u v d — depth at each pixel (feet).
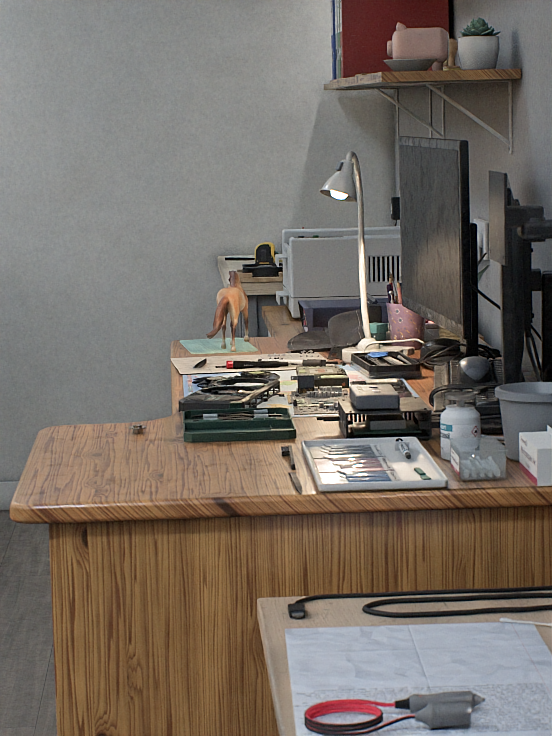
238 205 19.455
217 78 19.269
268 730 8.311
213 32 19.205
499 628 7.428
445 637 7.322
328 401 10.545
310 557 8.217
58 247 19.410
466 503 8.156
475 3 14.161
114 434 9.740
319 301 14.551
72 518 8.069
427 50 12.958
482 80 12.748
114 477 8.604
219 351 12.890
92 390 19.628
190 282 19.534
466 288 10.568
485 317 14.162
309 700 6.590
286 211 19.491
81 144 19.282
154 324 19.572
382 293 15.227
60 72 19.173
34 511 8.055
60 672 8.223
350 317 13.185
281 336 13.682
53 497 8.193
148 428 9.896
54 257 19.421
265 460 8.926
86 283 19.475
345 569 8.233
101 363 19.596
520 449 8.543
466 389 10.272
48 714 13.008
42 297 19.469
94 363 19.591
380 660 7.041
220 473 8.637
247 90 19.303
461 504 8.156
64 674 8.225
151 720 8.275
